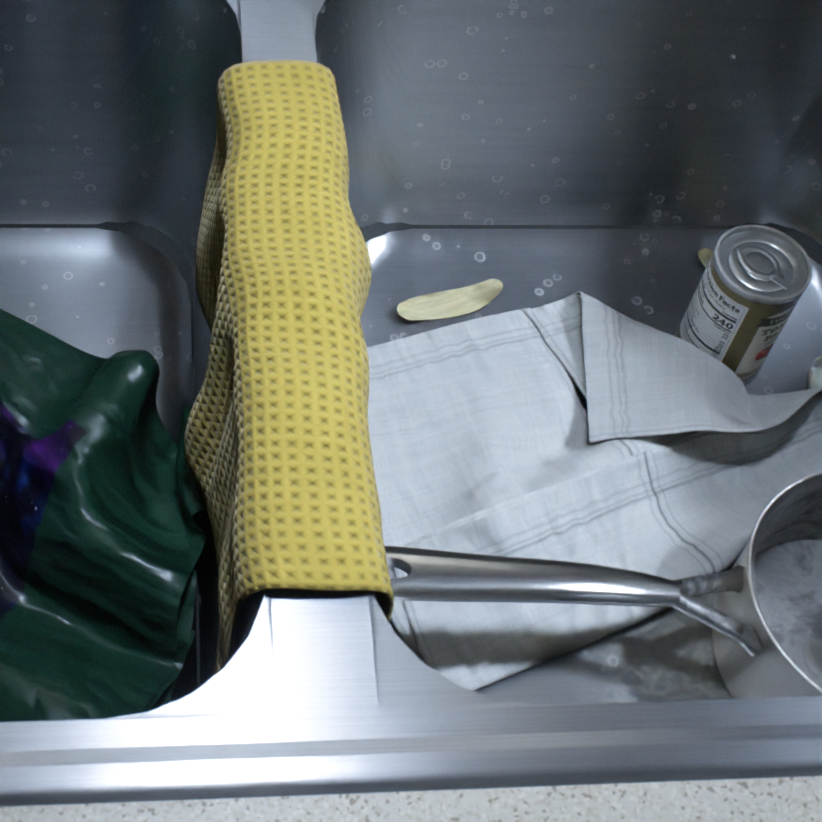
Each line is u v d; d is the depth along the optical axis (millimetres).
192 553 725
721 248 821
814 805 510
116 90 822
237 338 614
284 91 695
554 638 746
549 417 839
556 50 822
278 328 609
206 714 511
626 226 927
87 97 824
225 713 512
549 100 850
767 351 846
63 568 721
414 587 669
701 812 506
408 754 506
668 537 788
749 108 866
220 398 666
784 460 831
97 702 681
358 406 592
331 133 682
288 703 516
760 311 806
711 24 816
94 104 829
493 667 735
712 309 825
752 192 921
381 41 805
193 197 853
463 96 843
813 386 842
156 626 709
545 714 521
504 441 818
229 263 639
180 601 721
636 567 775
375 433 822
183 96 811
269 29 731
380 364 854
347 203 665
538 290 901
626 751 513
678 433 817
